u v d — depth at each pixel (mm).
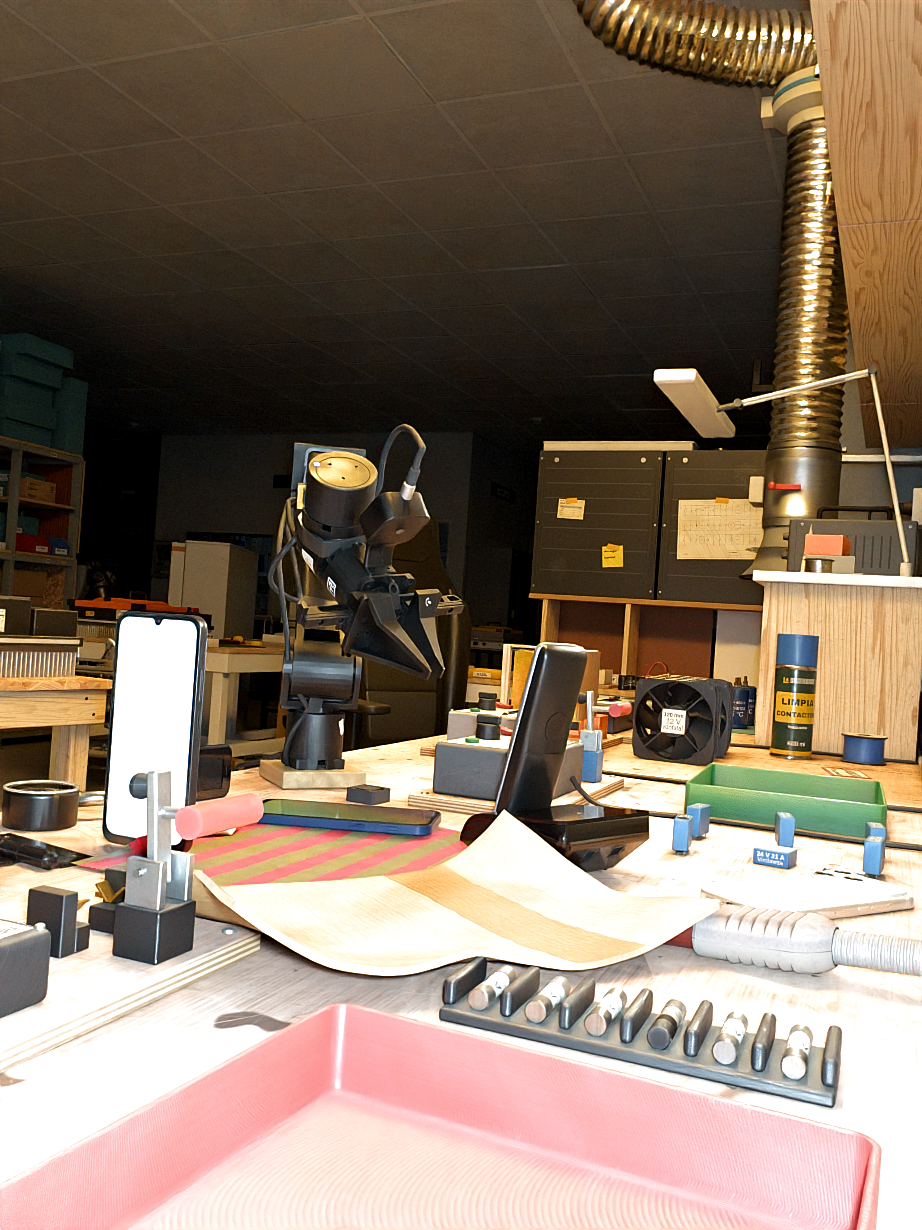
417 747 1477
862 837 983
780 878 754
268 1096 344
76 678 2081
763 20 2759
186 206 5290
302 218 5345
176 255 6035
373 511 880
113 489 16206
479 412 9850
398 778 1170
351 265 6006
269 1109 345
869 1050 461
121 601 4648
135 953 476
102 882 522
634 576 3741
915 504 2353
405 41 3656
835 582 1759
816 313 2775
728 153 4322
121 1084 379
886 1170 354
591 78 3810
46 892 477
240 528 11841
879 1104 406
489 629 8526
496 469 11490
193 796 723
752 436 10046
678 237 5255
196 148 4621
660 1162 329
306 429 11366
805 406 2772
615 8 2789
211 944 508
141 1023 436
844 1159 306
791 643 1666
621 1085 335
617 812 758
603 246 5443
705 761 1484
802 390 2225
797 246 2809
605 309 6479
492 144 4385
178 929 485
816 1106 401
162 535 12249
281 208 5222
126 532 16524
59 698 2005
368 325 7202
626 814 746
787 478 2786
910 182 1651
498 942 567
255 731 6007
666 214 4985
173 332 7730
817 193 2780
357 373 8626
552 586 3856
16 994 405
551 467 3874
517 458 12092
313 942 535
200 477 12075
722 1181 320
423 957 522
